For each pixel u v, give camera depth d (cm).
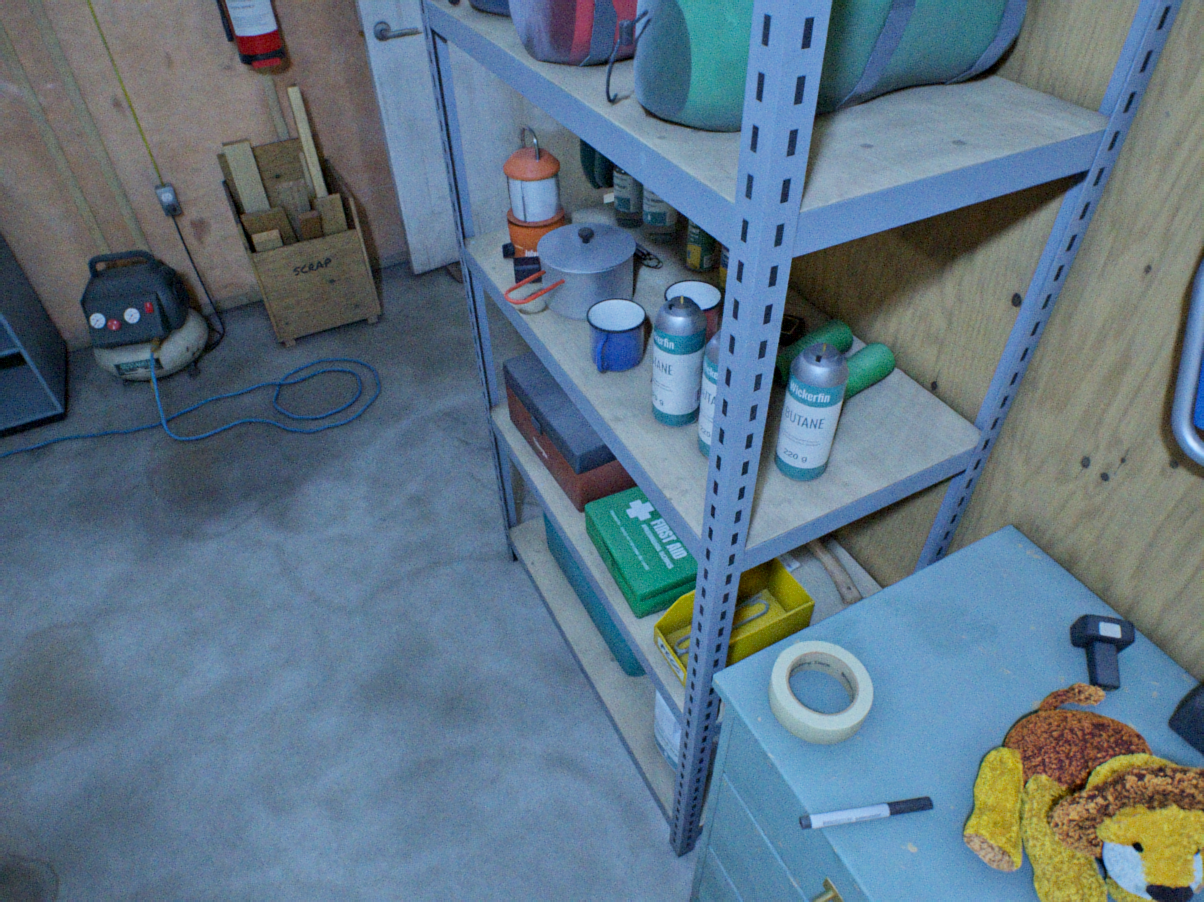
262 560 216.4
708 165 69.3
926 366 112.5
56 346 277.4
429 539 220.8
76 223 270.0
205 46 255.9
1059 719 75.8
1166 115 72.5
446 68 130.0
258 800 166.7
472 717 180.3
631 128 76.3
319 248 274.2
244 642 196.6
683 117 73.7
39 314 270.3
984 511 111.6
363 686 186.8
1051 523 101.3
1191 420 75.4
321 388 273.5
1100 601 97.4
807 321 126.9
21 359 280.9
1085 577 99.2
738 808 103.5
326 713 181.7
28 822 163.6
